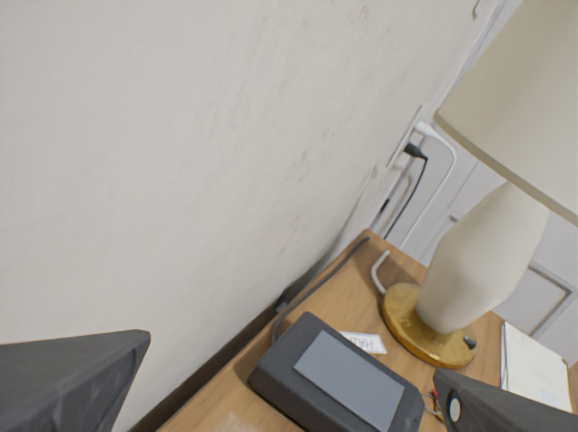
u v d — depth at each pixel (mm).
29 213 111
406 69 404
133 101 123
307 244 485
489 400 72
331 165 370
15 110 89
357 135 388
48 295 138
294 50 190
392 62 345
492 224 406
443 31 453
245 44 154
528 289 738
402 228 793
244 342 508
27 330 137
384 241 658
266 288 435
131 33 106
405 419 326
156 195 164
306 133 269
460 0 437
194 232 213
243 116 187
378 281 538
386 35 290
